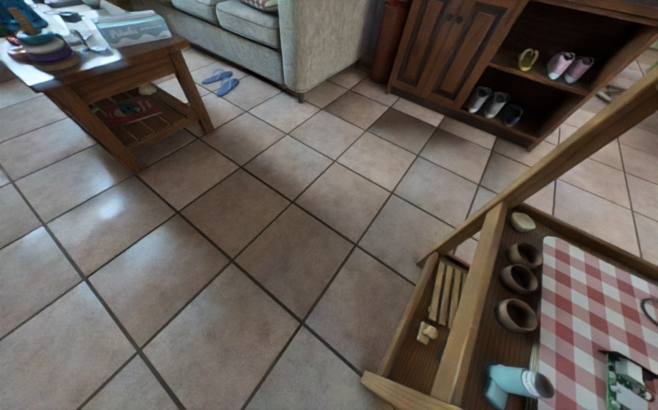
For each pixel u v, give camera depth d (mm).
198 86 1460
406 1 1275
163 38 847
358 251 844
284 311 706
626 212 1054
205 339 648
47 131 1116
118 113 1017
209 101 1367
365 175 1083
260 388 592
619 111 287
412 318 603
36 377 576
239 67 1654
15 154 1014
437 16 1117
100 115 1014
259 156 1112
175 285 730
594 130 312
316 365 630
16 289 692
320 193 998
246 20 1170
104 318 662
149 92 1135
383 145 1228
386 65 1532
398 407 351
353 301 737
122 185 952
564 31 1100
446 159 1194
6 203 864
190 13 1424
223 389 586
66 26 853
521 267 372
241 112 1321
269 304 715
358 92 1554
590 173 1205
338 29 1253
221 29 1373
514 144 1315
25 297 681
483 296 341
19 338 621
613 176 1203
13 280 706
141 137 946
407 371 533
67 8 966
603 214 1037
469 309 338
